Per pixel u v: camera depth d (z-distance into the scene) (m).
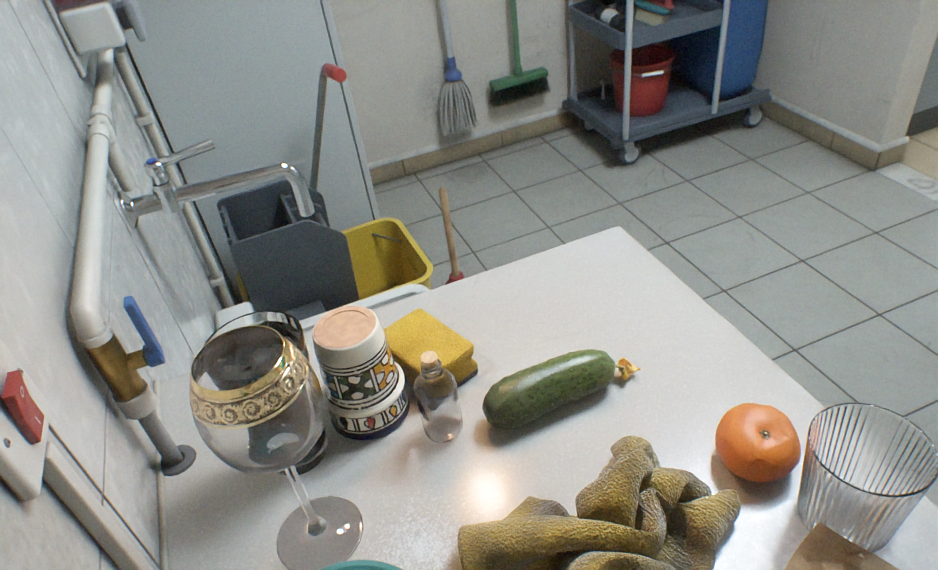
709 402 0.660
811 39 2.593
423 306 0.823
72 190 0.721
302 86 1.726
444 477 0.628
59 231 0.630
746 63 2.665
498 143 2.986
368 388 0.636
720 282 2.133
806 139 2.752
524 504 0.593
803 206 2.397
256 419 0.442
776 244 2.249
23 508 0.396
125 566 0.500
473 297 0.825
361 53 2.550
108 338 0.568
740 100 2.721
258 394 0.439
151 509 0.615
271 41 1.639
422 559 0.566
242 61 1.639
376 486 0.629
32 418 0.408
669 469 0.565
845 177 2.508
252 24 1.602
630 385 0.688
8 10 0.717
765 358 0.695
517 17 2.704
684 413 0.653
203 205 1.802
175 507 0.636
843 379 1.779
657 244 2.324
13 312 0.472
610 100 2.904
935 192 2.371
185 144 1.697
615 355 0.723
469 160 2.943
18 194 0.559
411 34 2.581
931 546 0.526
